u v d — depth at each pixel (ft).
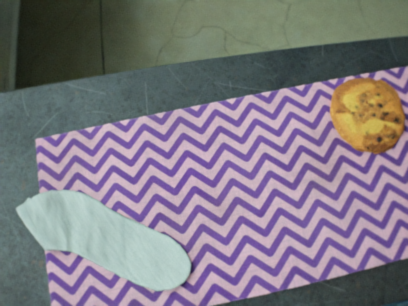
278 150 1.428
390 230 1.312
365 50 1.557
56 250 1.351
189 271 1.294
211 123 1.476
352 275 1.280
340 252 1.299
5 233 1.388
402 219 1.321
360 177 1.379
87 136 1.485
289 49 1.574
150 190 1.405
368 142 1.386
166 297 1.283
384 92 1.446
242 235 1.337
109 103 1.535
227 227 1.349
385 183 1.367
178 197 1.392
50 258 1.342
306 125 1.454
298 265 1.294
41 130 1.514
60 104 1.546
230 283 1.288
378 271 1.279
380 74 1.508
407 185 1.359
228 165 1.420
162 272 1.302
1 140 1.510
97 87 1.561
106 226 1.363
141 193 1.403
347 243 1.307
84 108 1.534
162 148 1.454
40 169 1.452
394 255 1.283
